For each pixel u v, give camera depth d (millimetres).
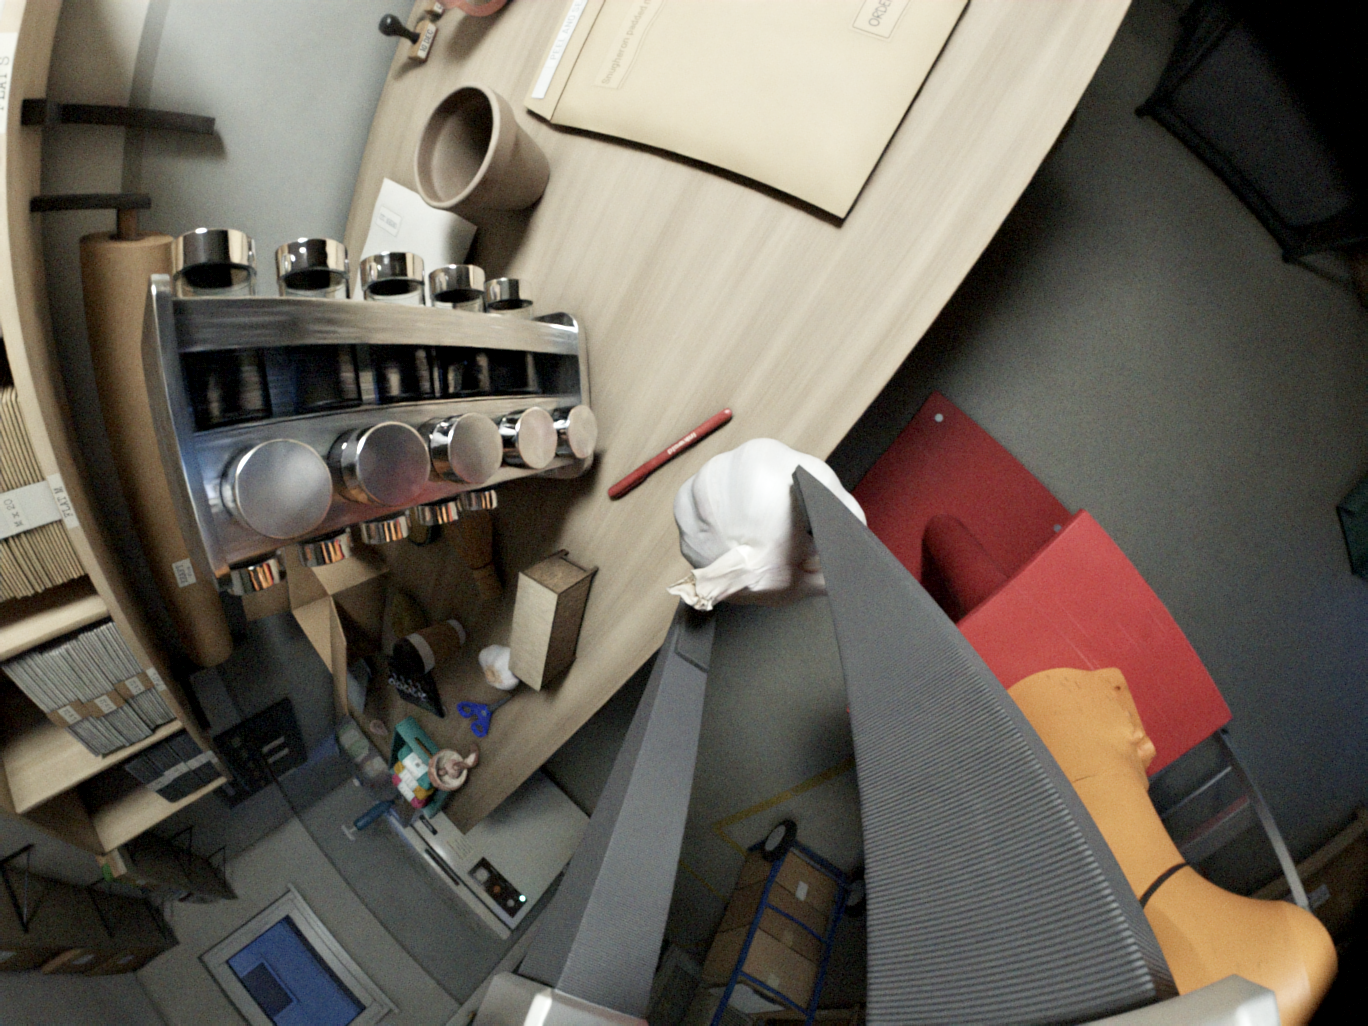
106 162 214
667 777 74
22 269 147
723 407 319
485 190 272
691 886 2008
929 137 164
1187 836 293
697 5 178
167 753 583
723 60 193
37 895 518
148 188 273
